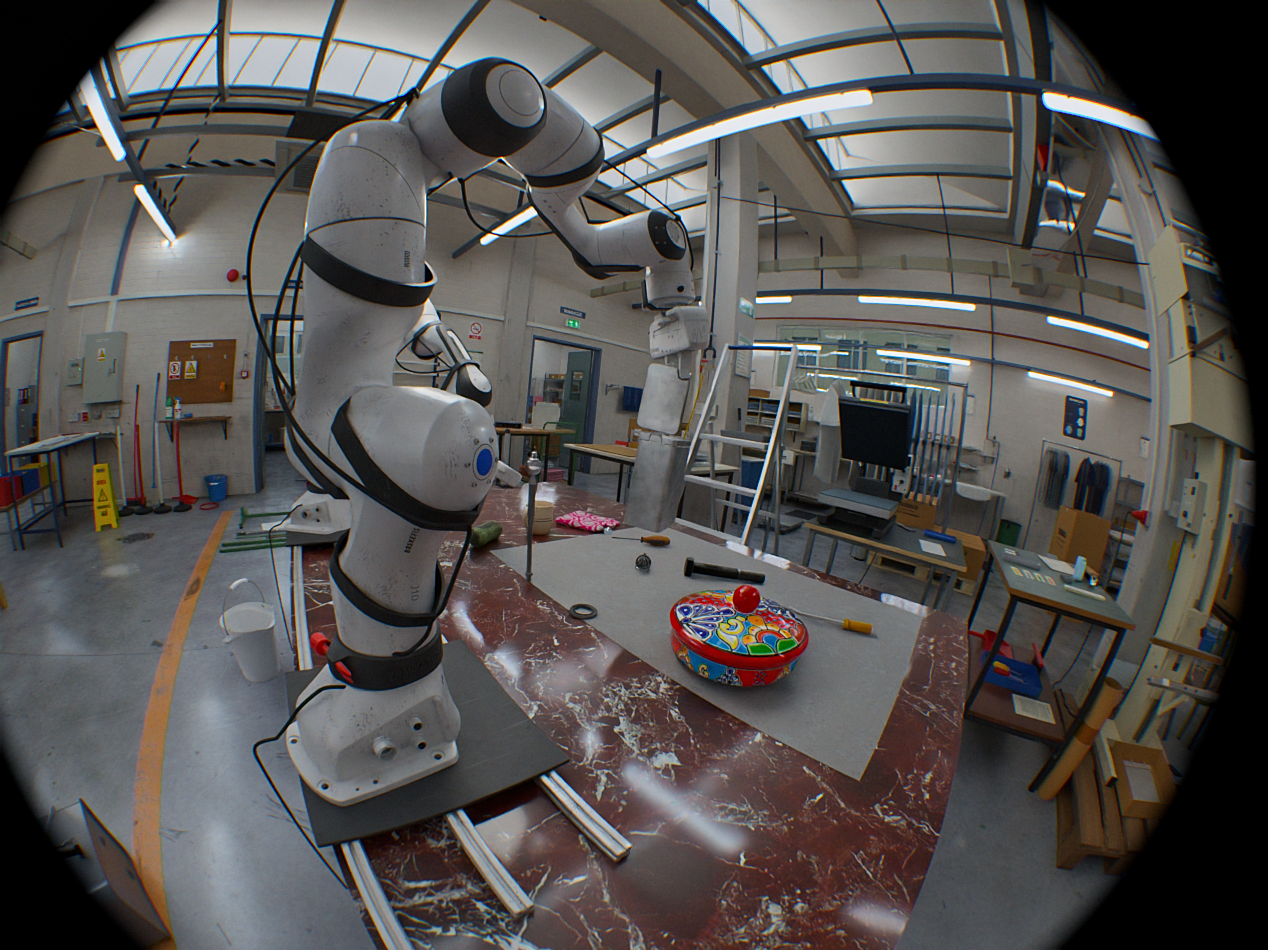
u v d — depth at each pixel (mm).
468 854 255
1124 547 1991
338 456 283
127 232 1572
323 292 234
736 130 1674
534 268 5506
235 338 3086
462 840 261
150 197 1266
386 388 304
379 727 306
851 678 576
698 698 547
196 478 3049
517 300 5371
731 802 348
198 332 2735
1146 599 626
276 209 2925
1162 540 565
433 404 276
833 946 139
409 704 334
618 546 1215
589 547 1182
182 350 2633
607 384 6958
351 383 306
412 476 264
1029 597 793
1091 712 484
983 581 1465
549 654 637
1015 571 1003
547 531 1251
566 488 1984
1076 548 1806
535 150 345
